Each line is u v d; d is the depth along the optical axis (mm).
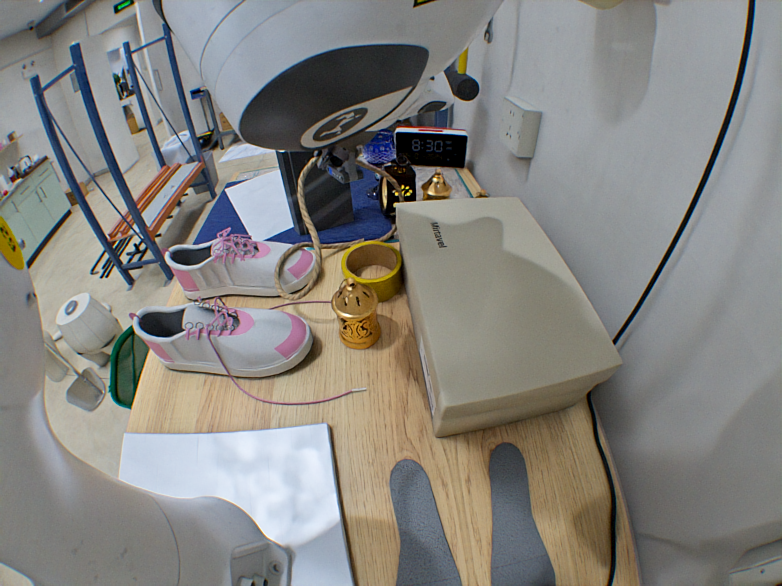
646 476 236
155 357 412
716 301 170
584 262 383
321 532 254
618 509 240
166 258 435
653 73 187
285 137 139
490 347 288
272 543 235
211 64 111
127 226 1478
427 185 568
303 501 277
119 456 939
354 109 141
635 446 267
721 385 157
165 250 440
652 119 212
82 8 1534
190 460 298
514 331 299
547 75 375
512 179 576
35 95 666
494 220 426
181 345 353
